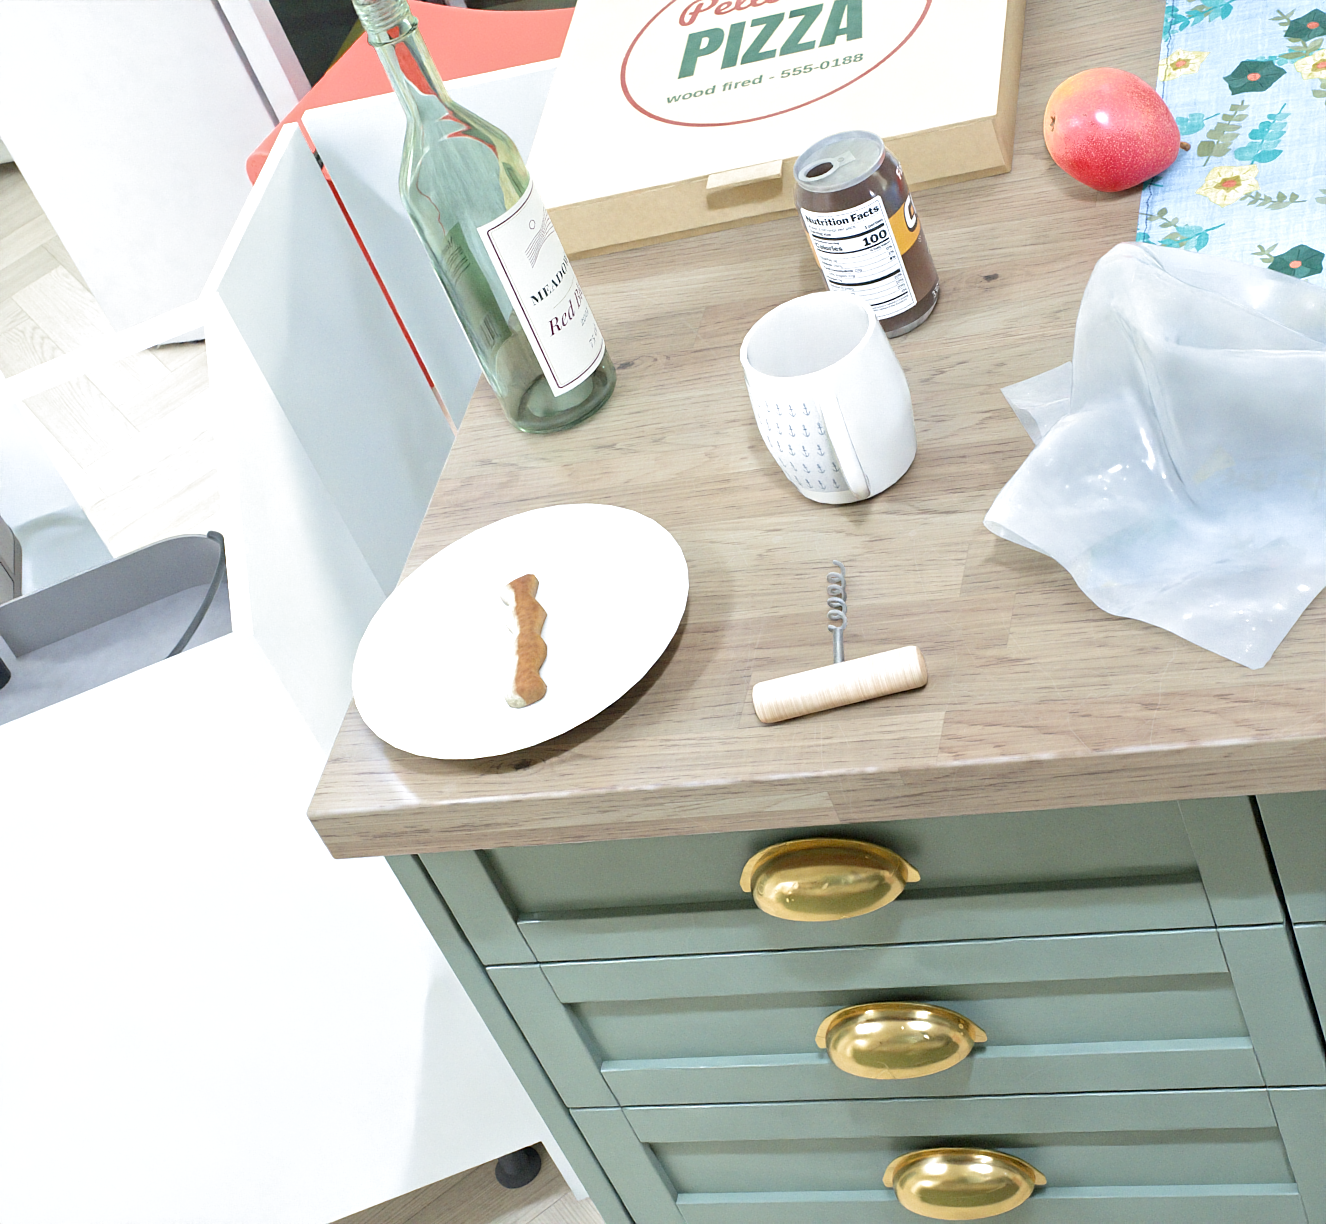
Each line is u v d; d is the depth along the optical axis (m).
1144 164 1.598
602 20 1.918
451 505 1.627
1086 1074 1.550
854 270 1.562
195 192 3.486
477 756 1.414
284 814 2.047
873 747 1.352
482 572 1.546
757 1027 1.598
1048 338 1.550
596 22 1.919
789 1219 1.725
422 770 1.456
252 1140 2.258
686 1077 1.636
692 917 1.522
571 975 1.586
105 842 2.030
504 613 1.523
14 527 2.751
